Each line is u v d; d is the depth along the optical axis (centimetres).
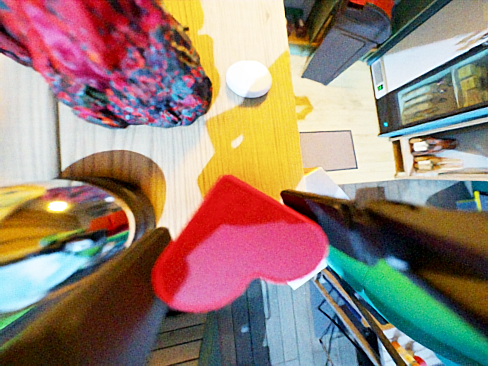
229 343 91.3
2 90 7.2
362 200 113.7
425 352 54.6
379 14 63.9
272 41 9.8
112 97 6.0
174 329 74.8
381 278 12.3
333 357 102.0
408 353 49.2
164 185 8.1
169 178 8.2
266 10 9.9
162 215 8.0
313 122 110.7
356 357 104.8
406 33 94.7
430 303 9.6
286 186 9.3
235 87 8.5
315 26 92.1
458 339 8.2
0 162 7.0
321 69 100.3
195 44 8.9
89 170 7.6
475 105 71.9
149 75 5.4
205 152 8.6
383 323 110.1
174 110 7.6
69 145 7.5
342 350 103.4
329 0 78.7
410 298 10.4
